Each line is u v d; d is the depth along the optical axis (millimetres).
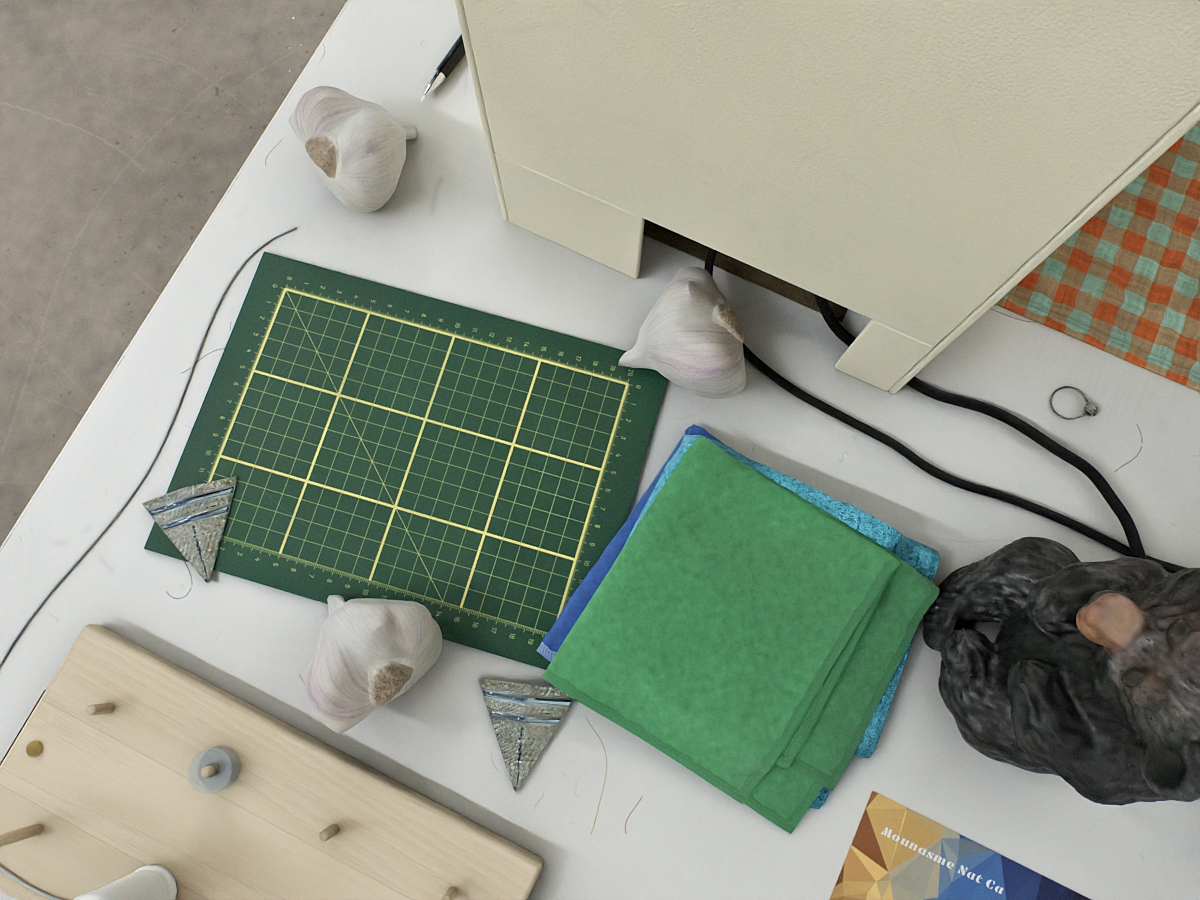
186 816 443
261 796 445
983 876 448
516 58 369
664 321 464
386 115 499
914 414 503
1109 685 353
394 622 428
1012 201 311
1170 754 331
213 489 487
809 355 510
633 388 503
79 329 1298
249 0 1422
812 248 400
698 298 463
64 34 1409
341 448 496
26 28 1412
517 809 456
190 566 484
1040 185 297
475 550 483
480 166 538
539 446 496
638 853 451
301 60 1398
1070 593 387
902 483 494
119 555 486
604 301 518
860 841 452
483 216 530
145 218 1338
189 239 1330
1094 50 241
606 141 396
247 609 479
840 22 272
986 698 432
